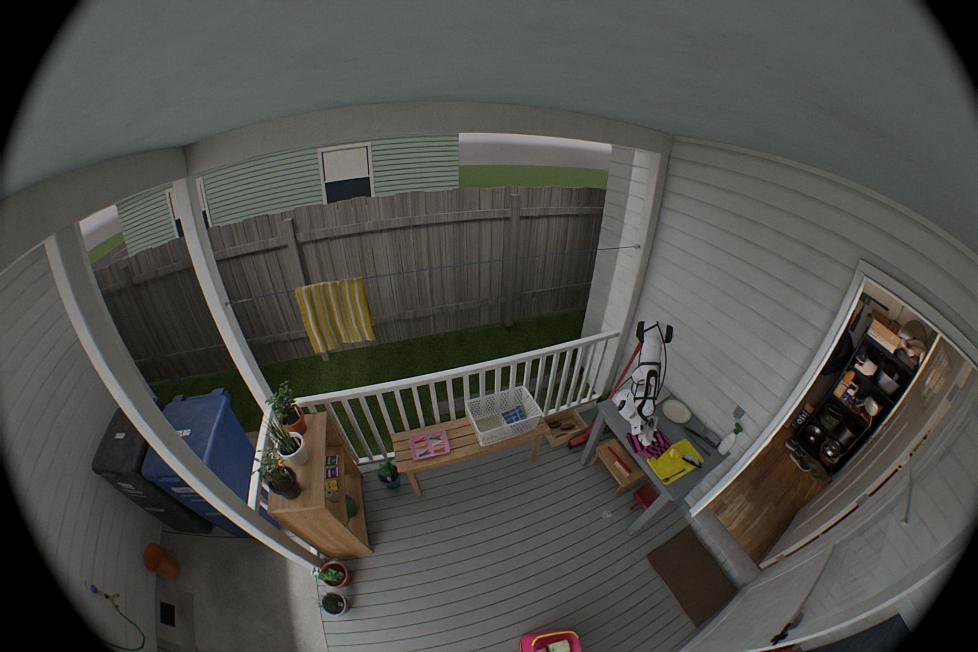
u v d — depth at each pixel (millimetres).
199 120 469
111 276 1558
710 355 1659
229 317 1178
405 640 1043
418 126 1124
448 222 3097
